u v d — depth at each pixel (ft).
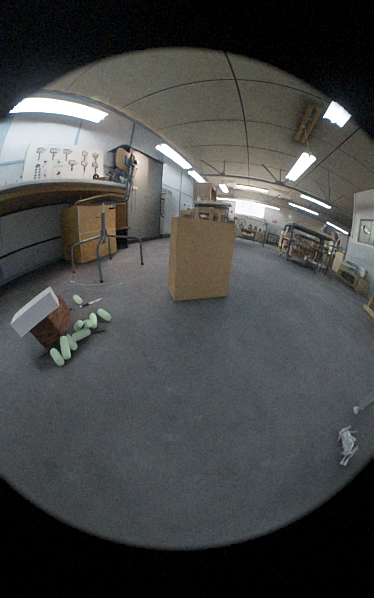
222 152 8.739
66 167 2.964
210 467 0.495
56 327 1.212
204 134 6.150
